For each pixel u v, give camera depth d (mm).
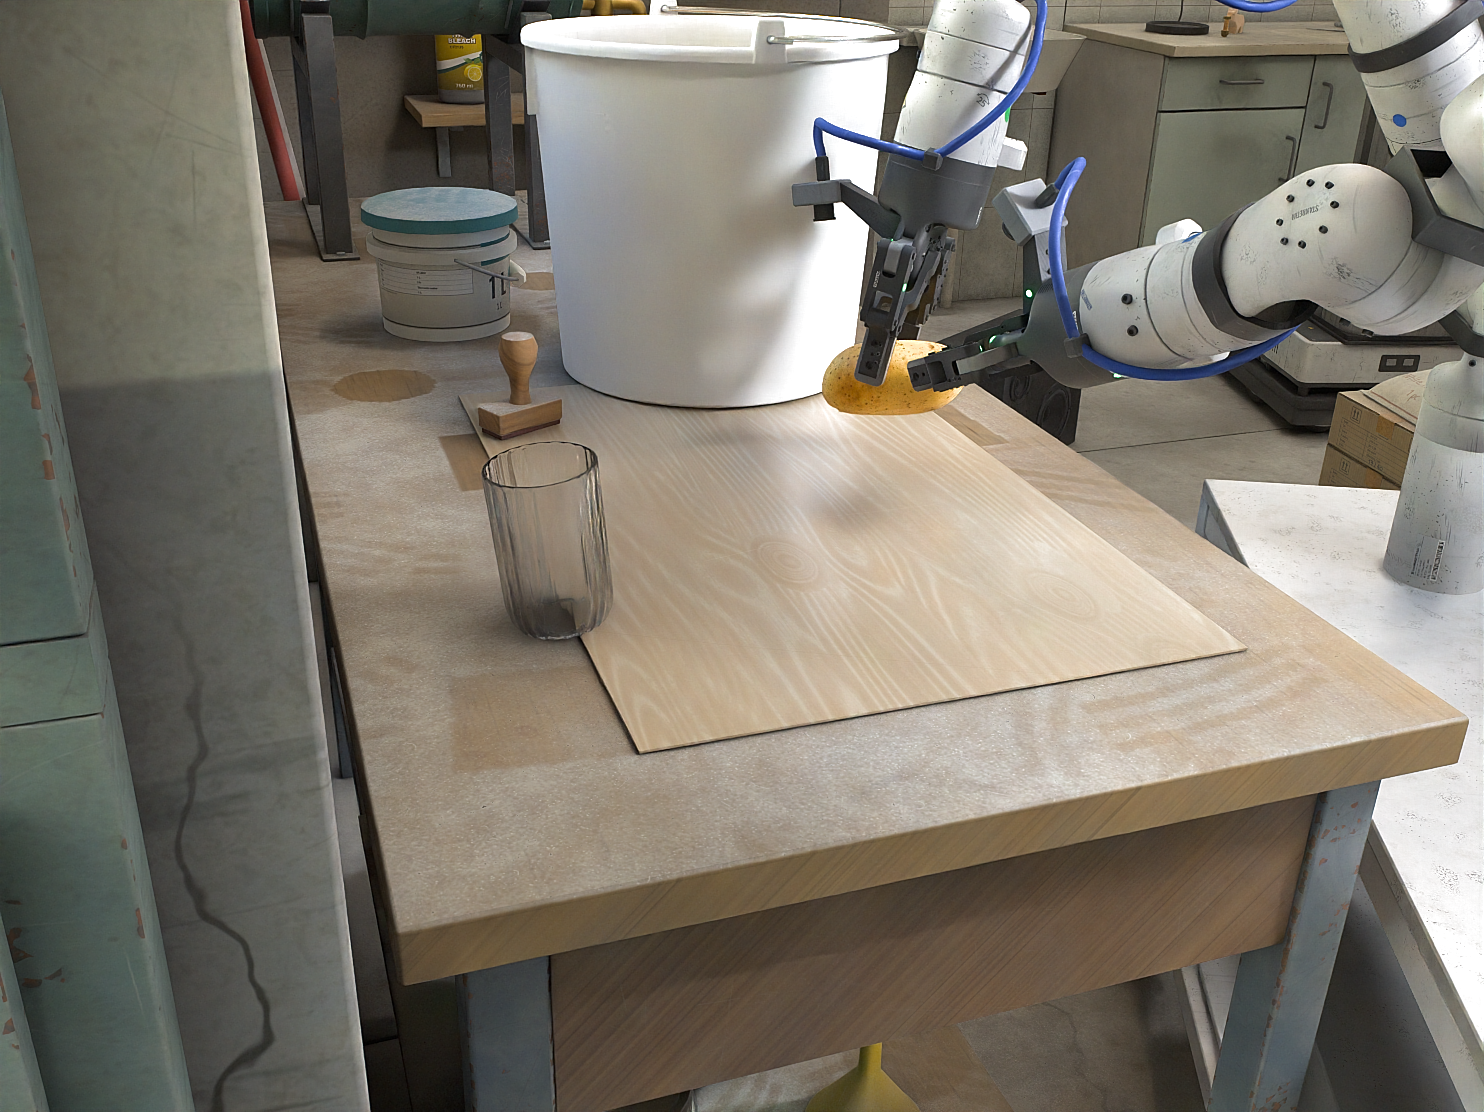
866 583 912
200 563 402
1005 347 920
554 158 1161
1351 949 1423
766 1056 751
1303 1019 888
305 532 2734
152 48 345
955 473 1081
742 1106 1319
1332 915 854
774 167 1105
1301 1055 903
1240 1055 914
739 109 1077
